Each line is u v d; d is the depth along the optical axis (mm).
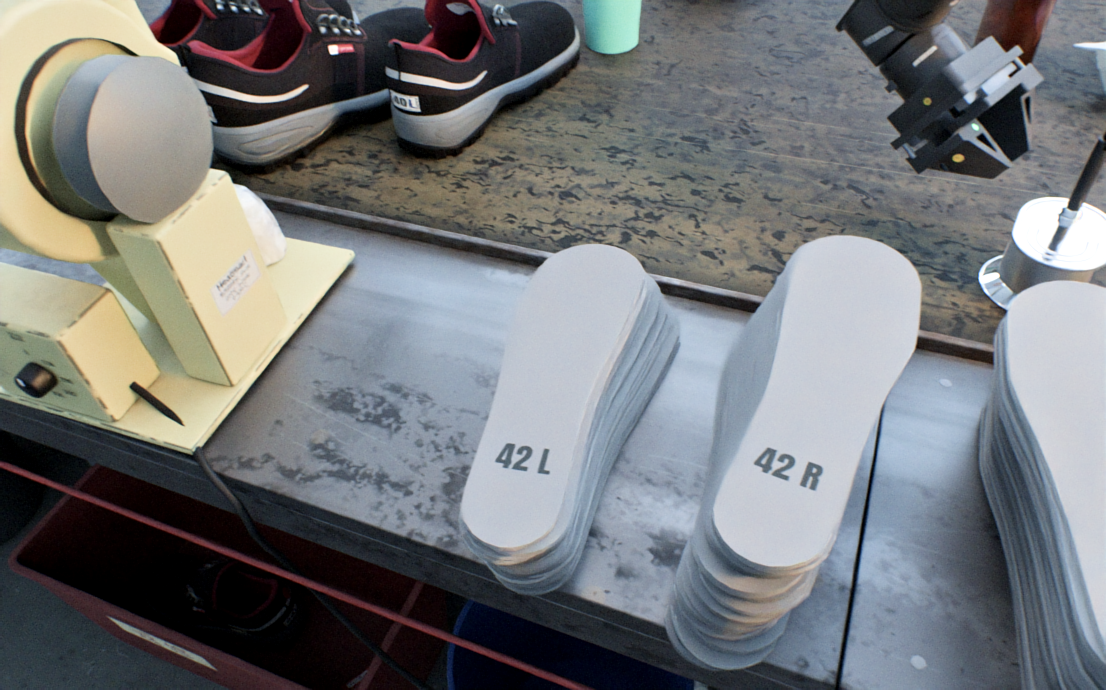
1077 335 469
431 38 857
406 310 696
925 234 720
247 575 1267
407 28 916
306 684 1233
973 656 460
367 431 605
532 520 463
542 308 586
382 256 750
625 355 574
